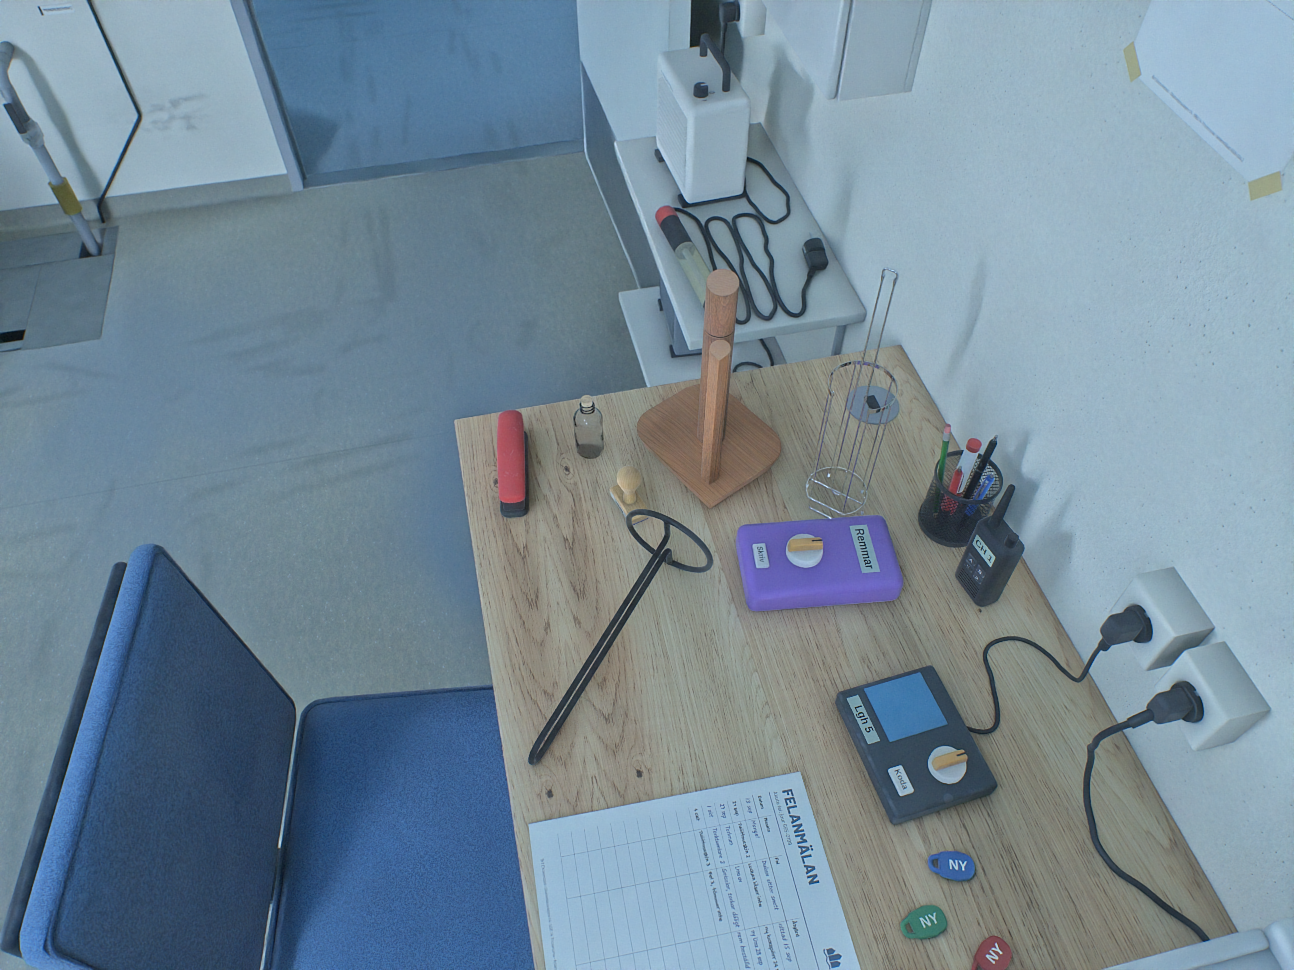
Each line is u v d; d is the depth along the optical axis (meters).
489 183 2.989
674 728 1.085
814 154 1.682
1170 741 1.004
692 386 1.384
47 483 2.255
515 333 2.568
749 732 1.082
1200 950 0.745
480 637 1.998
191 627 1.094
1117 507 1.021
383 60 3.456
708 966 0.932
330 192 2.962
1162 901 0.962
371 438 2.339
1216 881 0.972
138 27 2.517
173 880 0.988
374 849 1.270
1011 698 1.107
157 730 0.994
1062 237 1.031
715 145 1.654
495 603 1.187
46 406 2.407
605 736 1.079
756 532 1.198
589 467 1.322
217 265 2.747
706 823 1.017
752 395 1.405
